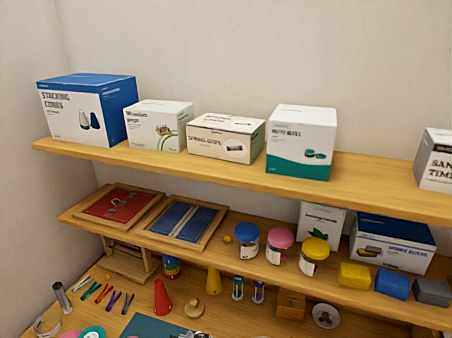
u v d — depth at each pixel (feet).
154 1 2.661
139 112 2.549
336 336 3.172
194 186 3.513
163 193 3.706
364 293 2.374
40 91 2.721
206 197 3.524
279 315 3.349
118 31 2.933
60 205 3.574
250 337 3.168
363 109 2.448
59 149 2.749
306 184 2.112
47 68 3.110
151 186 3.778
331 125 1.946
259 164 2.414
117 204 3.499
